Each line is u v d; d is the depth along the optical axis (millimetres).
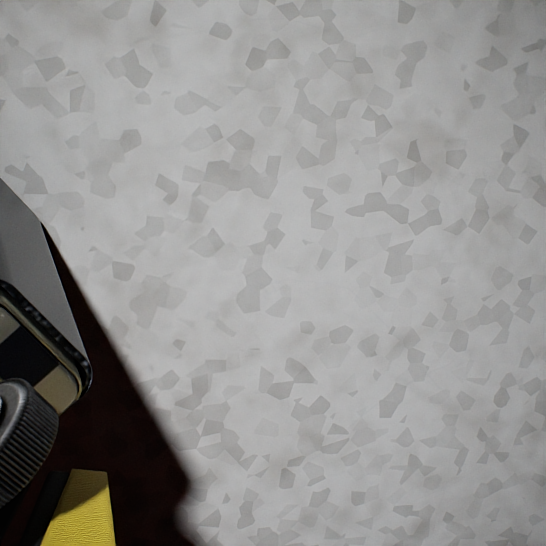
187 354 149
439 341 157
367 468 161
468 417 162
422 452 162
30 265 115
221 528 158
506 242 155
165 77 137
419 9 142
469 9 143
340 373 155
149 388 149
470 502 167
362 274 151
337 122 144
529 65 148
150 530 156
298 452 157
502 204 153
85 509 105
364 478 161
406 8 141
